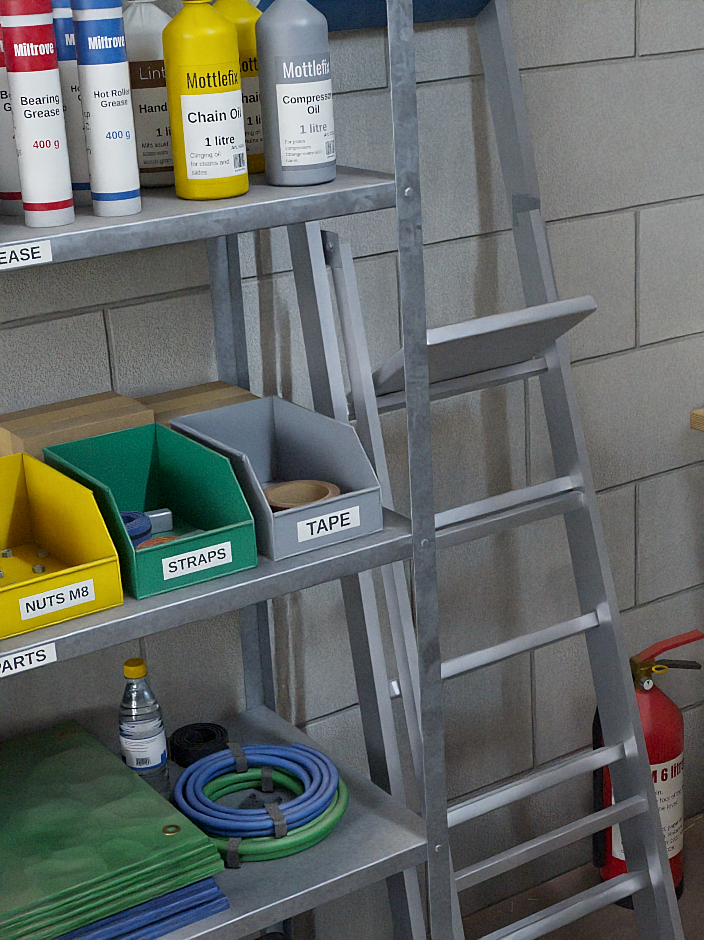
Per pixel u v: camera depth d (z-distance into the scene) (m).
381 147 2.468
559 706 2.969
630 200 2.766
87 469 2.093
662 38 2.717
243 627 2.537
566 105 2.641
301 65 1.844
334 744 2.702
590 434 2.847
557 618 2.912
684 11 2.729
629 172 2.749
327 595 2.619
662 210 2.811
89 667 2.411
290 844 2.143
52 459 2.033
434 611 2.085
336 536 2.014
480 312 2.648
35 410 2.200
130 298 2.301
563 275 2.725
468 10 2.435
